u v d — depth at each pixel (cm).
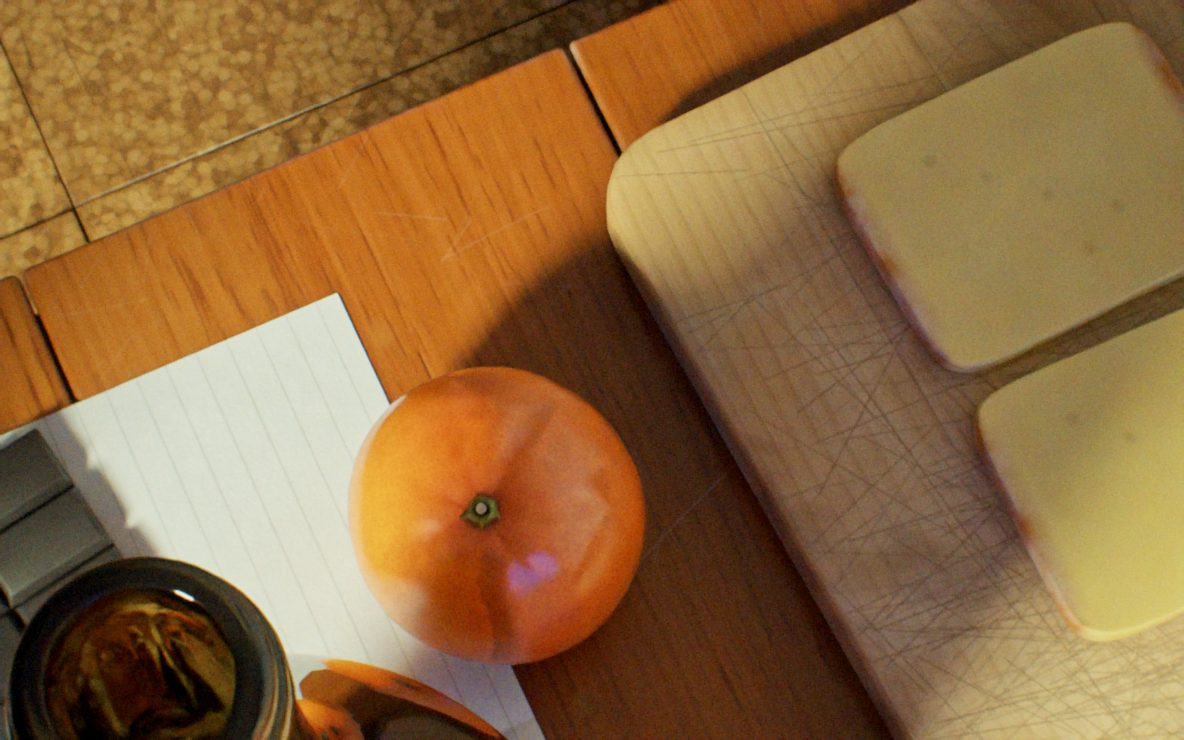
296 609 67.8
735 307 68.7
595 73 72.3
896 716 65.8
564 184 71.4
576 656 67.6
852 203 68.9
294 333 70.0
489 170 71.5
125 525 68.4
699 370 68.4
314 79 154.6
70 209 152.3
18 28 155.3
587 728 67.1
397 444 64.3
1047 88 69.9
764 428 67.8
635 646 67.7
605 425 65.4
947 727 65.6
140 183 152.6
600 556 64.0
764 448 67.6
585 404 65.5
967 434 67.8
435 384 65.3
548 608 63.8
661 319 69.3
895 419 67.9
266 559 68.2
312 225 70.9
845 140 70.1
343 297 70.4
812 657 67.7
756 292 68.8
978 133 69.5
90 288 70.3
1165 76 70.1
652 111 72.0
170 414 69.3
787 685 67.5
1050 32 71.1
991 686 65.9
